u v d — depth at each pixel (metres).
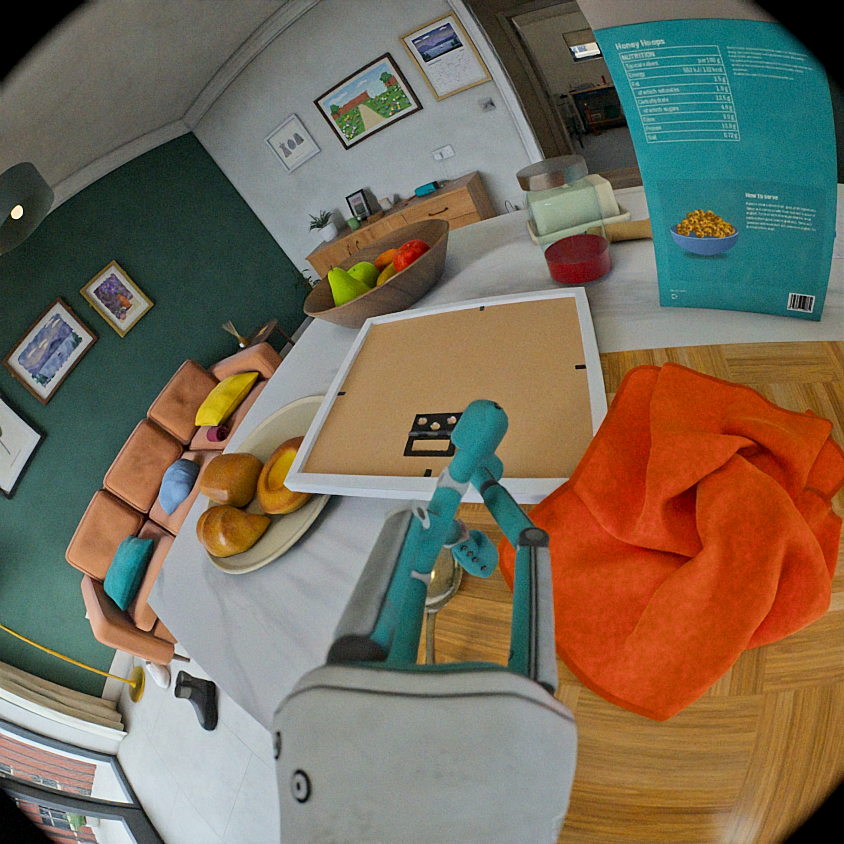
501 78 1.428
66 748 0.861
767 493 0.135
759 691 0.096
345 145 2.081
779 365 0.191
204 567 0.391
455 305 0.405
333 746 0.050
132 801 0.843
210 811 0.813
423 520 0.145
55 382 1.487
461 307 0.402
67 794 0.512
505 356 0.327
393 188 2.345
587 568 0.189
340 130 1.986
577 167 0.273
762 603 0.106
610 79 3.847
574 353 0.298
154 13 0.484
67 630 1.358
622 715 0.133
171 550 0.462
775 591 0.107
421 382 0.345
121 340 1.901
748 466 0.155
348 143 2.072
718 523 0.145
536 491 0.227
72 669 1.293
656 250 0.253
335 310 0.500
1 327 1.102
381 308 0.516
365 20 1.216
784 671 0.093
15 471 1.228
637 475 0.209
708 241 0.213
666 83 0.128
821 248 0.136
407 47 1.359
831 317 0.173
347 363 0.407
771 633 0.105
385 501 0.318
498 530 0.247
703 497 0.162
